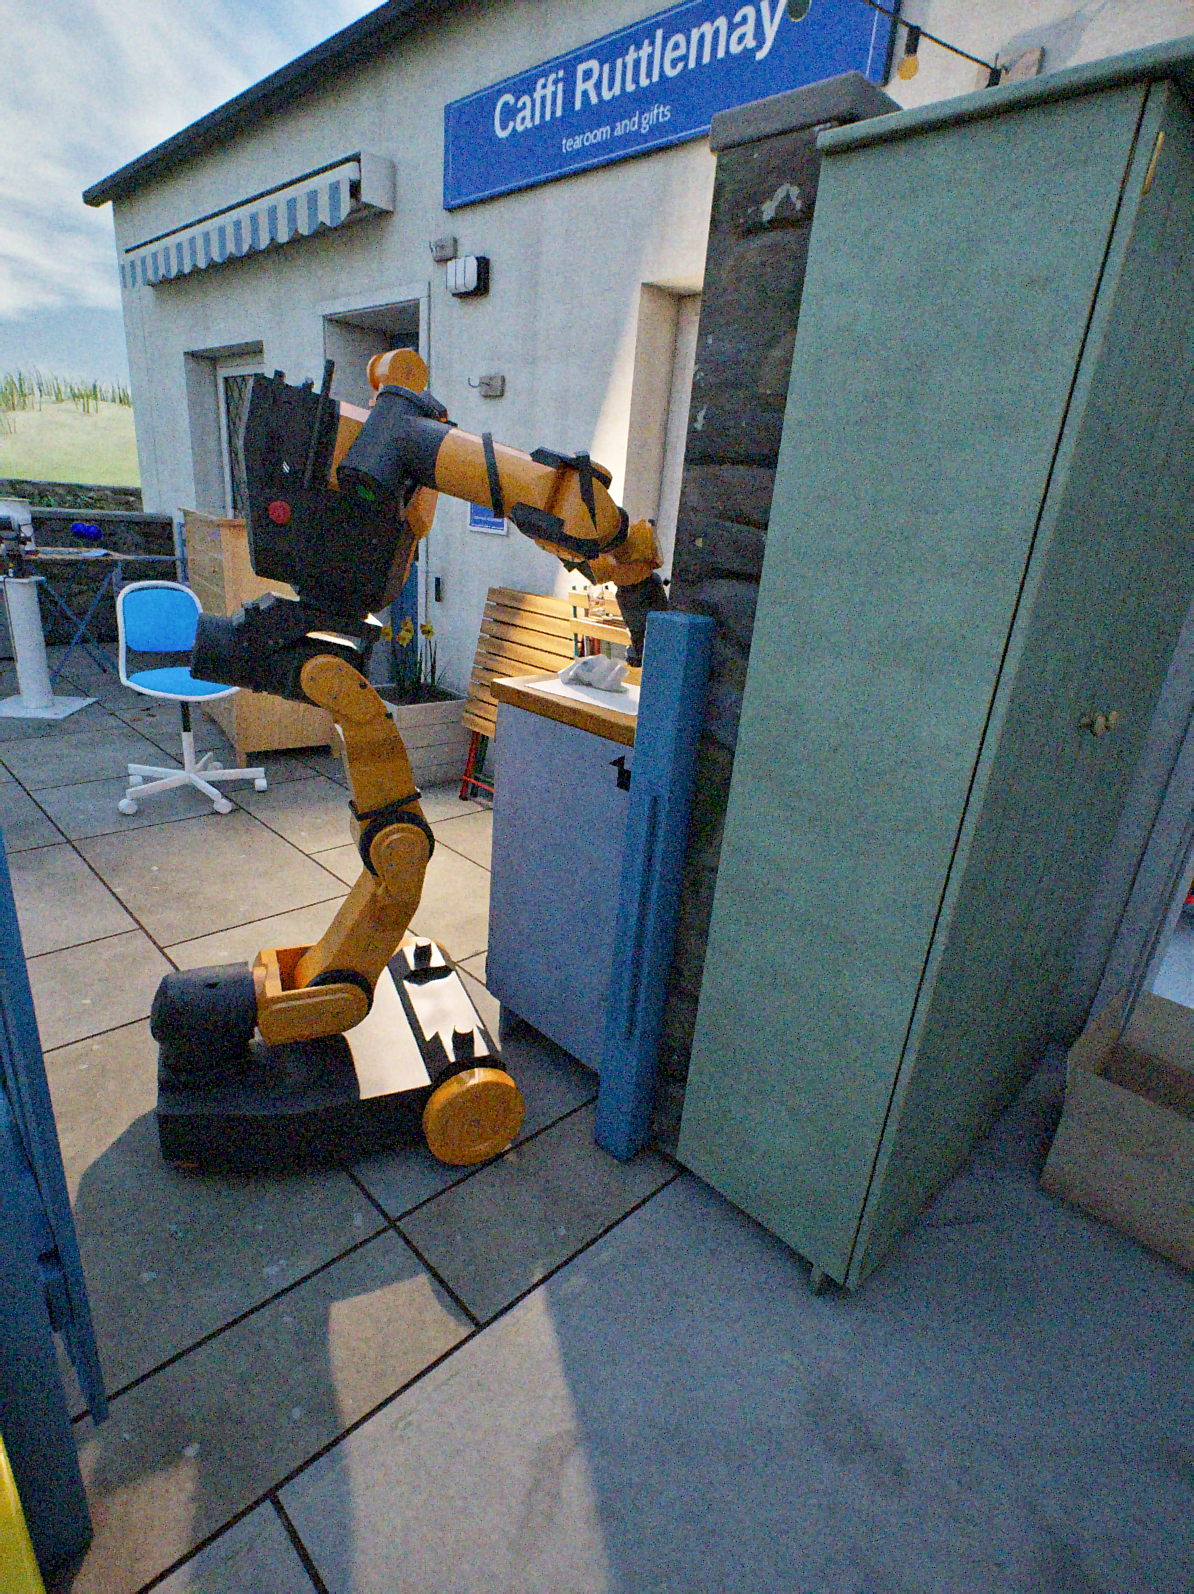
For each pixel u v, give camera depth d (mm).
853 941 1231
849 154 1021
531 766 1730
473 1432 1167
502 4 2881
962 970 1230
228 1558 1008
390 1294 1355
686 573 1359
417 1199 1540
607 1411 1209
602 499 1145
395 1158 1629
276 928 2414
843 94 1041
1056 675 1116
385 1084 1581
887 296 1021
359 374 4252
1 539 4071
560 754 1656
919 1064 1219
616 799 1565
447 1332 1302
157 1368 1217
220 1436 1135
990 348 950
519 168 2928
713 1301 1392
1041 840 1328
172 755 3768
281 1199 1514
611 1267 1438
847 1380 1283
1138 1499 1158
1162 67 788
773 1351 1318
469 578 3632
